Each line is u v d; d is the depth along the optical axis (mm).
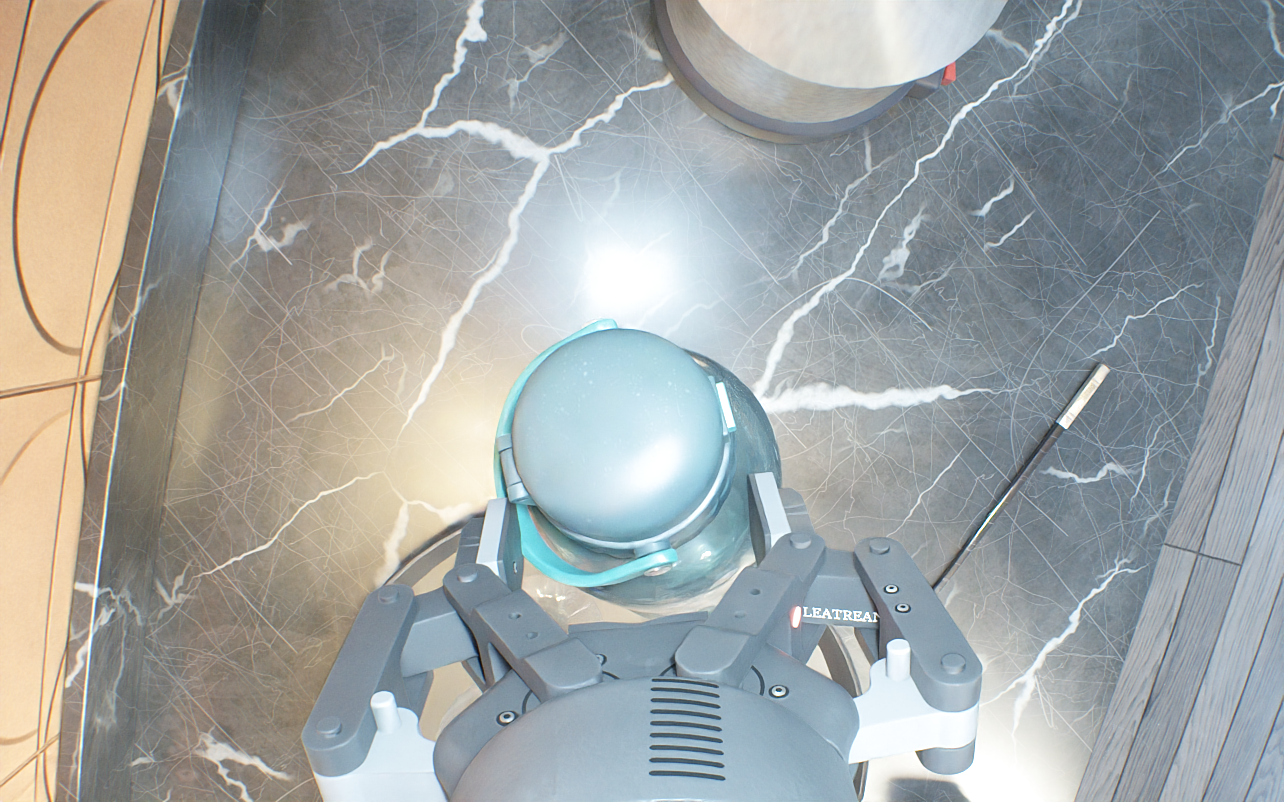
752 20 406
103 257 462
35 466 443
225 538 588
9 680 455
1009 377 627
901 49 413
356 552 600
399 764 202
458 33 550
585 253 583
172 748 608
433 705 618
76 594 506
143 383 512
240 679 605
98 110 418
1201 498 1636
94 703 529
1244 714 1727
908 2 400
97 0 389
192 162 501
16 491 429
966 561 646
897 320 612
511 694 211
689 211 585
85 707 519
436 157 562
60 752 521
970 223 606
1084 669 671
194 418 573
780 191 589
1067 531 651
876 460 627
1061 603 660
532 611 226
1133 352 633
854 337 611
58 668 509
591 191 577
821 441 620
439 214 569
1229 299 635
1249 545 1663
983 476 637
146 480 545
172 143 471
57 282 424
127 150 456
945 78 553
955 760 216
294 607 601
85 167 421
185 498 581
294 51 540
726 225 589
